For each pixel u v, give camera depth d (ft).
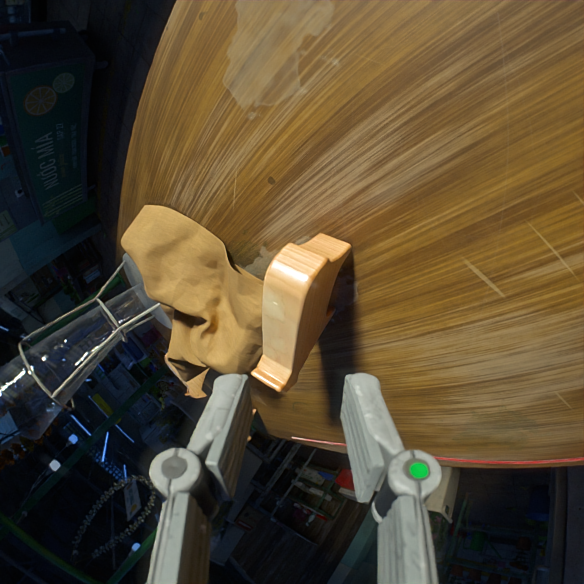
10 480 8.674
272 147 0.509
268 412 1.606
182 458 0.186
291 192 0.557
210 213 0.754
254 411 1.696
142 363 19.330
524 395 0.469
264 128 0.488
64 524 12.854
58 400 0.907
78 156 5.244
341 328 0.731
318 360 0.894
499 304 0.415
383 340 0.664
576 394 0.361
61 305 15.134
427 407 0.716
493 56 0.193
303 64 0.356
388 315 0.607
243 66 0.408
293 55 0.351
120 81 3.814
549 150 0.222
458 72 0.240
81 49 2.760
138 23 2.650
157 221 0.847
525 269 0.346
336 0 0.245
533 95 0.192
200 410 6.626
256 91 0.437
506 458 0.623
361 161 0.429
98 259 12.231
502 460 0.640
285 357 0.527
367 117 0.370
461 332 0.506
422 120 0.322
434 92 0.282
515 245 0.339
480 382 0.541
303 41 0.324
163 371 6.007
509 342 0.438
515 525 5.591
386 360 0.702
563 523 1.028
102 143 5.670
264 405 1.554
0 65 1.651
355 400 0.268
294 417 1.396
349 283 0.620
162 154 0.711
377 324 0.644
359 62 0.310
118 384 30.931
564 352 0.352
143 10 2.424
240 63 0.406
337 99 0.374
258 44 0.361
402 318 0.587
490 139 0.275
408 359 0.650
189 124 0.581
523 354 0.426
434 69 0.257
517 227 0.322
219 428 0.229
